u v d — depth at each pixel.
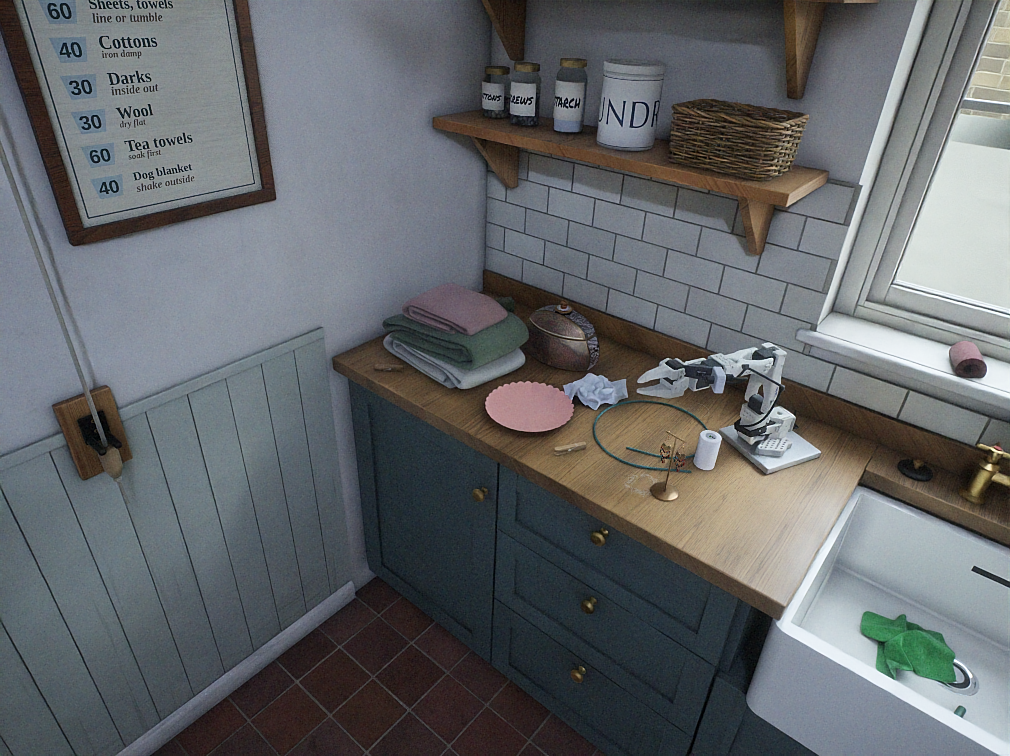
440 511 1.748
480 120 1.676
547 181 1.820
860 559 1.476
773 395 1.337
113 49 1.101
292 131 1.417
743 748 1.348
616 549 1.362
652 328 1.785
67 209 1.123
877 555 1.446
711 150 1.304
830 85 1.307
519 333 1.677
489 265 2.088
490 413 1.521
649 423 1.534
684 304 1.693
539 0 1.639
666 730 1.475
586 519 1.374
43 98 1.051
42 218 1.117
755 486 1.357
